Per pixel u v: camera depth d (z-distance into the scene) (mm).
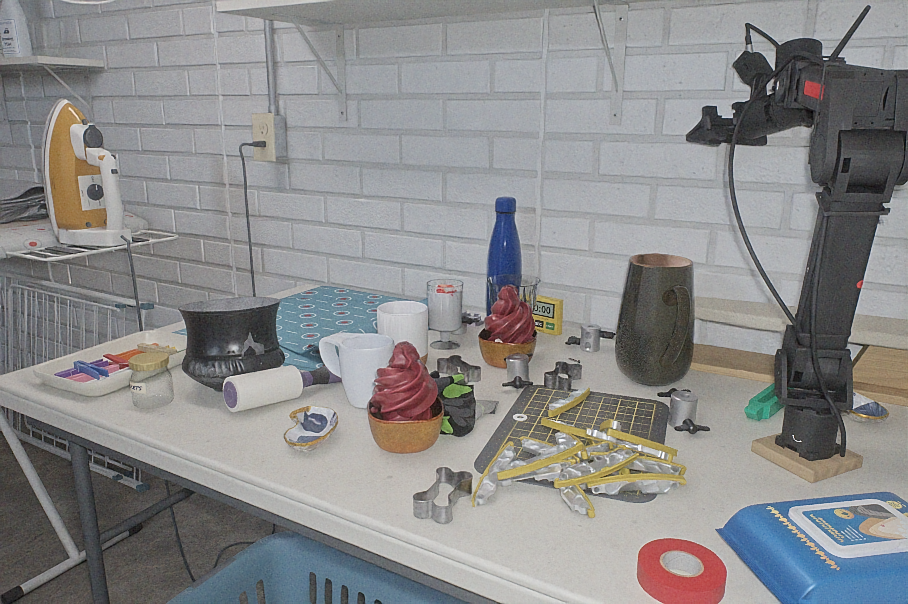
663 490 792
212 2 1736
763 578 618
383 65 1521
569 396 1058
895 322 1081
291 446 881
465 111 1444
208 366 1005
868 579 588
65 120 1391
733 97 1184
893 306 1128
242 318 1009
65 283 2370
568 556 682
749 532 662
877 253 1123
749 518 674
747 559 644
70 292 2347
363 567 1417
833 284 786
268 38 1643
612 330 1391
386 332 1128
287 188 1748
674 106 1231
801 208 1164
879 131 722
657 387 1101
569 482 773
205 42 1778
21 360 2636
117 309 2129
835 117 720
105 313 2288
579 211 1366
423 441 872
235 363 1009
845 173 724
